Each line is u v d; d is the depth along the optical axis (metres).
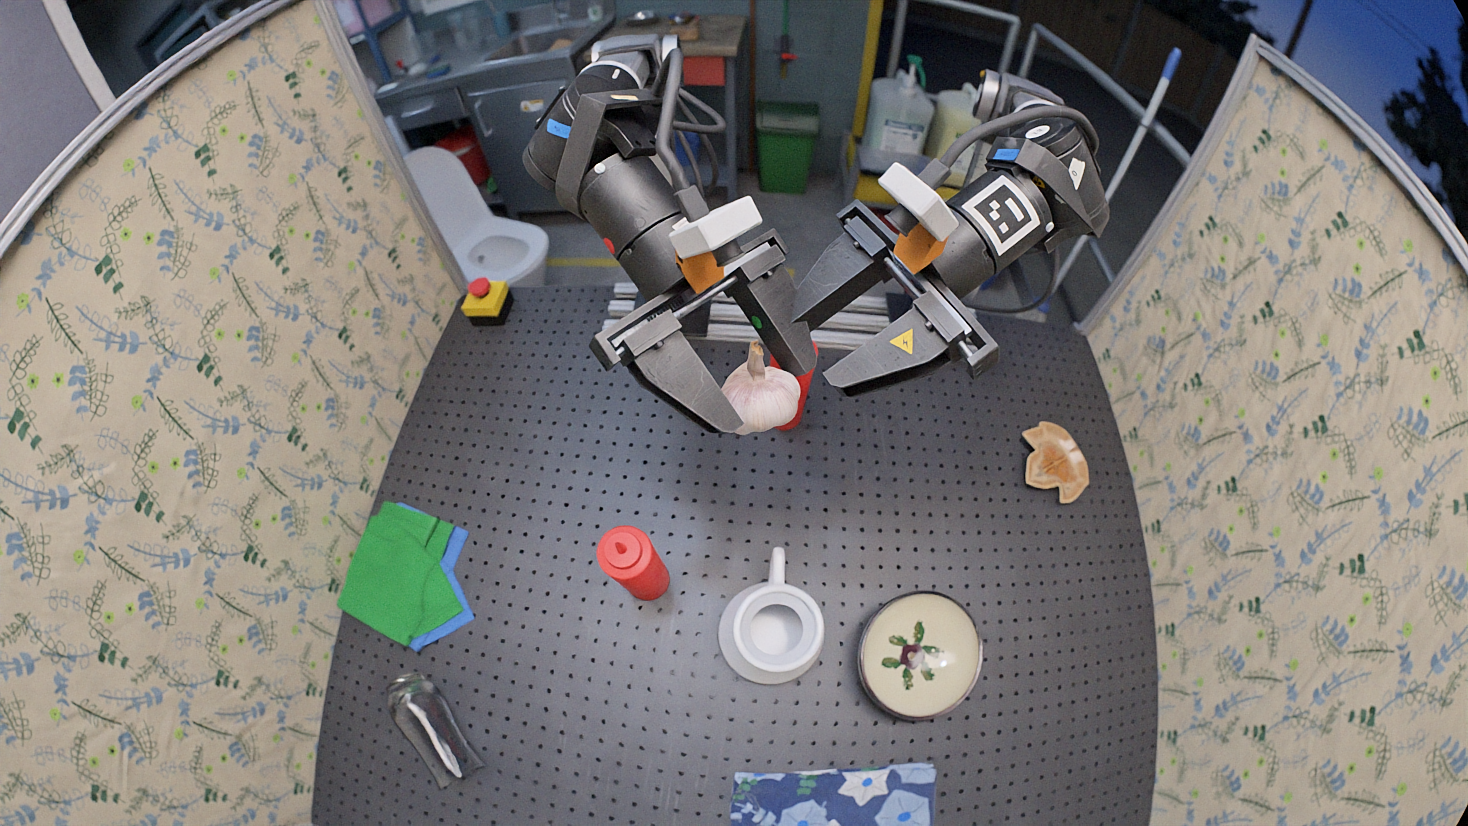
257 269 0.406
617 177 0.266
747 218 0.229
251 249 0.391
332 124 0.464
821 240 2.026
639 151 0.267
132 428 0.257
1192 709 0.339
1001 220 0.236
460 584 0.596
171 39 0.985
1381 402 0.132
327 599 0.545
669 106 0.212
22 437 0.125
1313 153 0.171
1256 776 0.179
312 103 0.416
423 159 1.372
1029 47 1.348
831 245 0.311
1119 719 0.416
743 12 1.609
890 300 0.769
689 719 0.501
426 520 0.636
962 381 0.711
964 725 0.461
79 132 0.164
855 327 0.766
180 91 0.223
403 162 0.614
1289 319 0.270
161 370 0.290
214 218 0.326
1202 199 0.396
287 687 0.436
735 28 1.489
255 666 0.390
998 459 0.638
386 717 0.496
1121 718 0.416
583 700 0.516
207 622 0.331
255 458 0.431
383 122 0.543
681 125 0.320
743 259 0.306
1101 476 0.605
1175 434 0.497
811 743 0.484
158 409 0.289
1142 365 0.582
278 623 0.445
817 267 0.313
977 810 0.398
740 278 0.306
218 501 0.371
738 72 1.838
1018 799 0.394
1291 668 0.199
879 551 0.589
